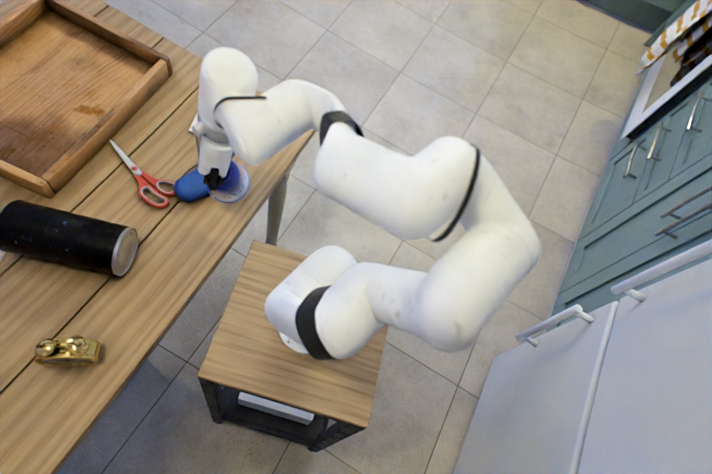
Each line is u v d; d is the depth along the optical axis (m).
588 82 2.691
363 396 0.983
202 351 1.676
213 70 0.620
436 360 1.821
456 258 0.519
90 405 0.870
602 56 2.803
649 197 1.667
